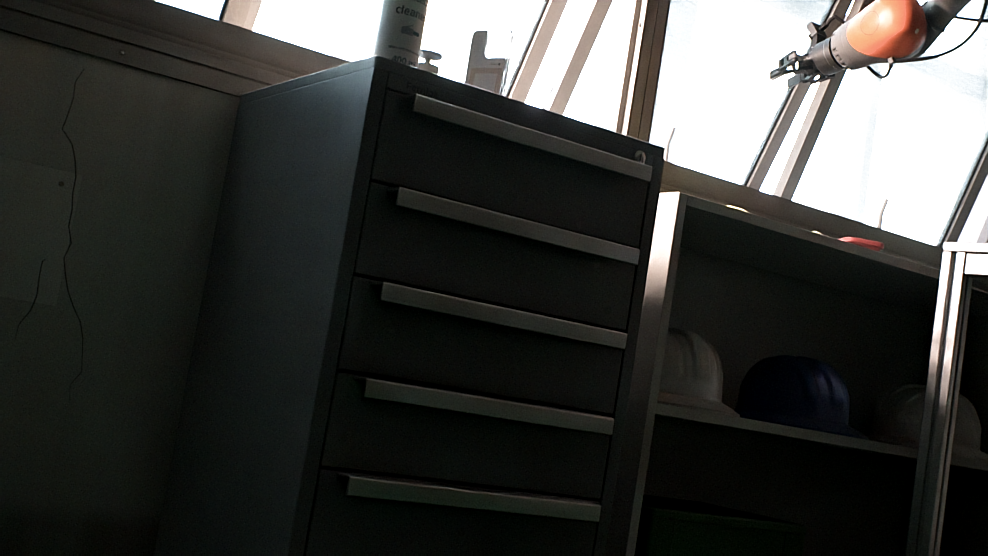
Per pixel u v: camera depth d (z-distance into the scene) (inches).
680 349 86.23
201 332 77.24
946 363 82.76
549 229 68.97
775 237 86.90
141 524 77.07
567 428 69.64
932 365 83.37
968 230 212.39
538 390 70.17
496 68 75.71
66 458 74.64
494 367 68.58
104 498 75.85
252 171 75.52
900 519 112.78
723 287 101.18
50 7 73.99
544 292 70.41
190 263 78.81
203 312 77.62
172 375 78.16
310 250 66.61
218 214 78.78
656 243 80.70
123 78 76.56
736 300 101.95
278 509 63.72
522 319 67.97
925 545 81.40
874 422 105.27
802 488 106.01
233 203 77.05
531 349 69.92
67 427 74.67
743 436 102.32
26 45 73.47
